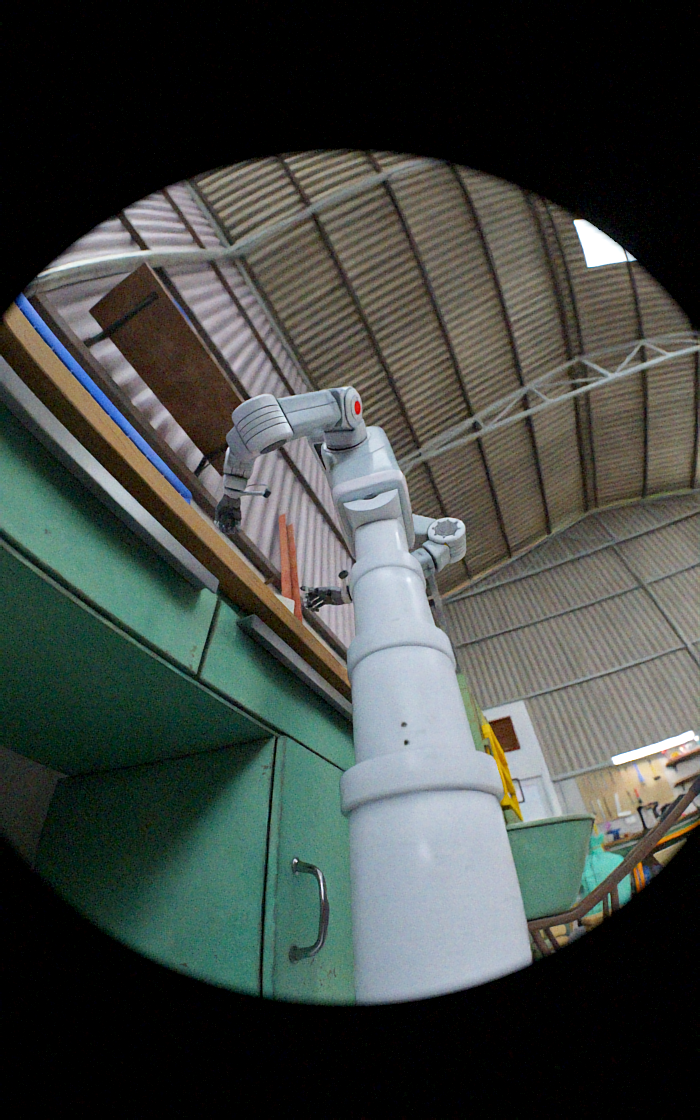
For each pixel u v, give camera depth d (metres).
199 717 0.488
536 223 4.311
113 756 0.593
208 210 3.506
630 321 4.992
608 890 0.773
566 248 4.505
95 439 0.385
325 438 0.805
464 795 0.302
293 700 0.601
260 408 0.578
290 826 0.456
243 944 0.355
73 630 0.355
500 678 6.443
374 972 0.228
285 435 0.598
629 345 5.162
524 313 5.065
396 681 0.393
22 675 0.415
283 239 3.901
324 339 4.687
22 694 0.448
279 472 2.809
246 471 0.786
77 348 1.202
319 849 0.490
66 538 0.334
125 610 0.371
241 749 0.541
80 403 0.365
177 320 1.363
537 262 4.647
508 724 6.239
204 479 1.854
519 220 4.261
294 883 0.418
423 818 0.288
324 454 0.805
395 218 4.006
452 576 7.872
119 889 0.463
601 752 4.980
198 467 1.695
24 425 0.322
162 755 0.585
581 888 2.362
